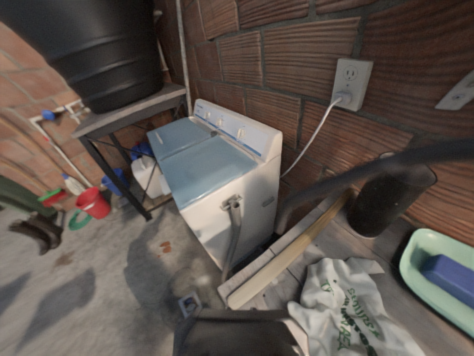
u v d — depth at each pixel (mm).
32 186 1369
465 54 189
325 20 303
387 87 271
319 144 505
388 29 227
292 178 722
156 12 956
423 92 228
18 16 557
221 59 746
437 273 230
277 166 636
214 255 738
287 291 292
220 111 799
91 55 688
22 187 1396
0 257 1321
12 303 989
